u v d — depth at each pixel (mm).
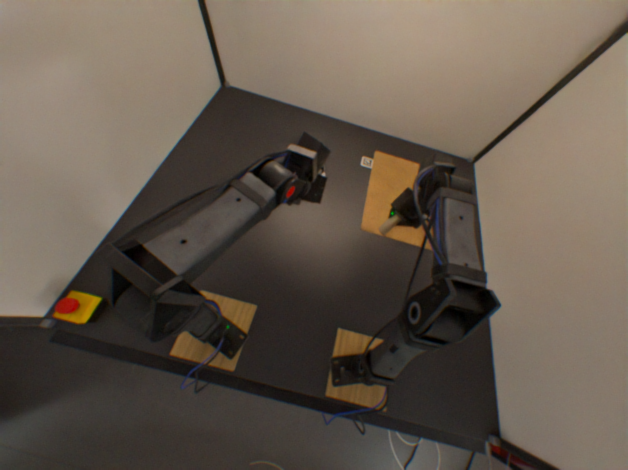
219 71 979
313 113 1053
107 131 595
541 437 528
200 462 1132
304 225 797
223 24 824
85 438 1104
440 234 338
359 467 1219
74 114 513
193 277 266
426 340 366
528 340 617
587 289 523
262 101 1033
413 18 683
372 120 1026
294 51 847
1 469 1022
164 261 235
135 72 624
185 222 269
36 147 465
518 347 637
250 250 728
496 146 963
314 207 835
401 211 581
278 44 839
